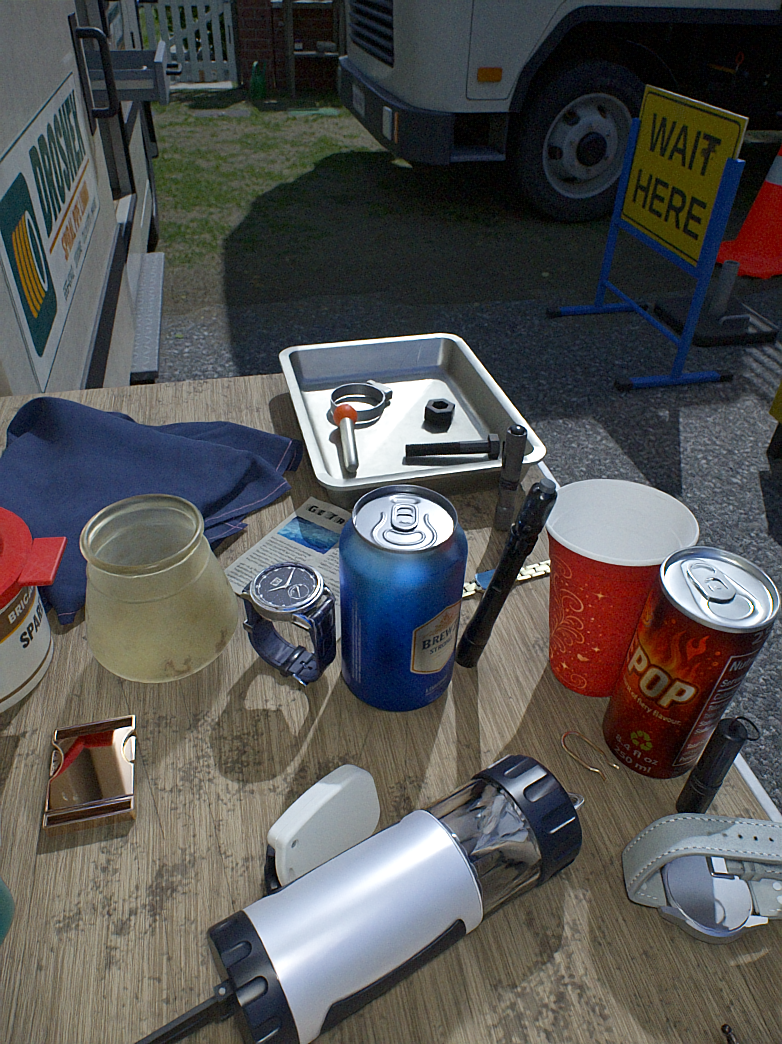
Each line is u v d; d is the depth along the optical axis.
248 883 0.338
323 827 0.326
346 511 0.551
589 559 0.358
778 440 2.191
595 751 0.398
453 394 0.698
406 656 0.375
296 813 0.321
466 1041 0.291
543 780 0.325
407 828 0.307
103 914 0.325
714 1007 0.302
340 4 6.539
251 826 0.360
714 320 2.911
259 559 0.511
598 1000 0.303
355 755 0.392
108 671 0.432
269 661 0.434
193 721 0.407
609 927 0.326
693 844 0.299
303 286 3.206
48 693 0.419
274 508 0.558
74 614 0.460
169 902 0.330
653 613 0.335
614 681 0.410
